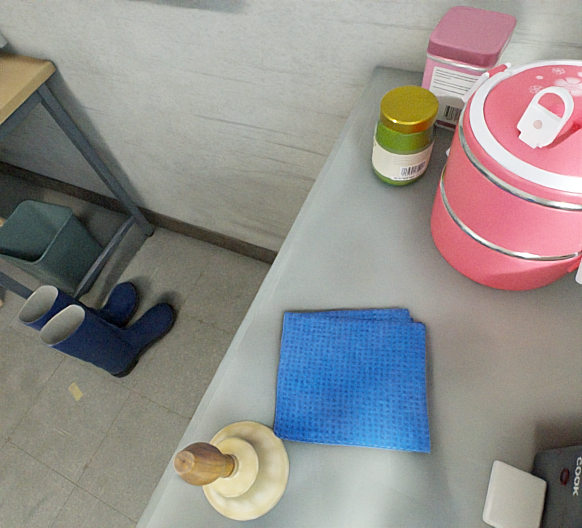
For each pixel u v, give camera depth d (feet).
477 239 1.217
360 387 1.242
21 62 3.240
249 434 1.186
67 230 4.367
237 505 1.108
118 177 4.608
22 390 4.441
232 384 1.339
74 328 3.724
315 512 1.130
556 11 1.534
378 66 2.032
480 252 1.245
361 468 1.168
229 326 4.491
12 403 4.382
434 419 1.206
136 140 3.721
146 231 5.141
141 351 4.383
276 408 1.243
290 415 1.224
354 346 1.307
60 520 3.752
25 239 4.676
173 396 4.187
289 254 1.556
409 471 1.148
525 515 0.881
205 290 4.756
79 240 4.579
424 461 1.156
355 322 1.344
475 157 1.054
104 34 2.698
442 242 1.405
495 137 1.023
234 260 4.907
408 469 1.151
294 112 2.573
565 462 0.868
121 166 4.327
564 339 1.269
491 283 1.353
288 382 1.274
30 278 5.186
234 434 1.187
